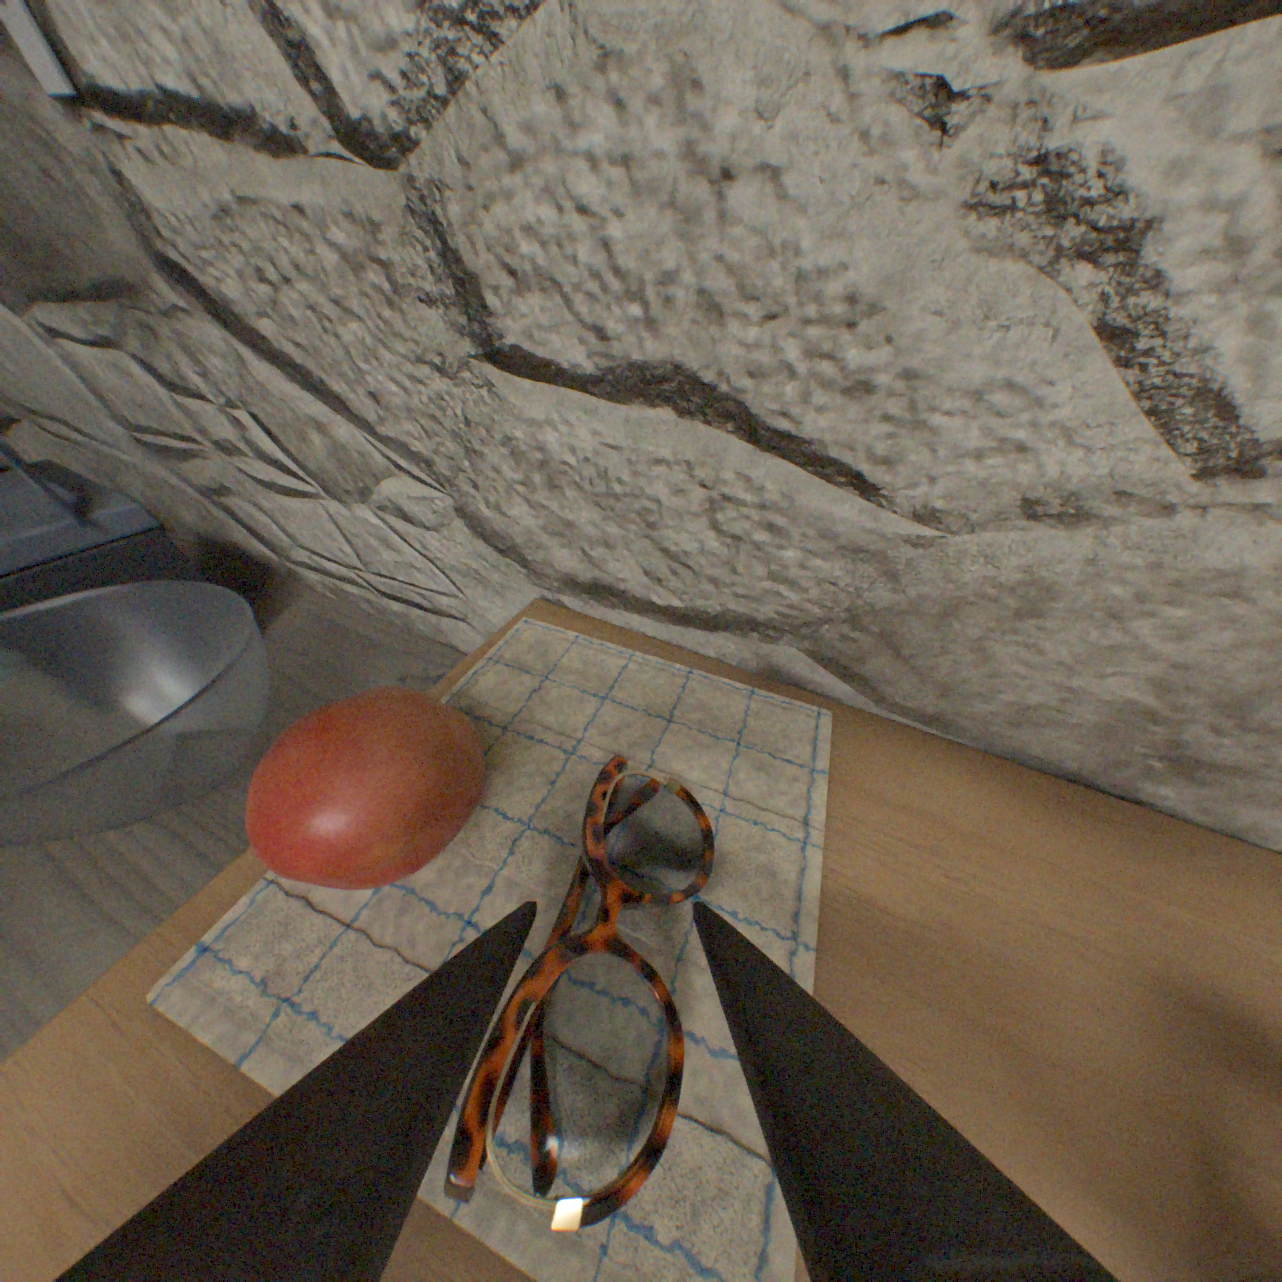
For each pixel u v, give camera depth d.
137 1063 0.136
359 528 0.383
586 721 0.244
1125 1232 0.124
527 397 0.229
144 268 0.286
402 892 0.174
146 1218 0.055
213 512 0.491
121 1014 0.144
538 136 0.158
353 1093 0.075
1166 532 0.156
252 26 0.173
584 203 0.165
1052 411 0.148
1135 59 0.103
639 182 0.155
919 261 0.138
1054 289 0.131
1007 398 0.151
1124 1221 0.125
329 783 0.130
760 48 0.125
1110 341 0.133
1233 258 0.114
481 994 0.105
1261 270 0.114
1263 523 0.144
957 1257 0.054
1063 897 0.191
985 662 0.217
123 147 0.234
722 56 0.128
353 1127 0.069
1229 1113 0.143
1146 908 0.190
